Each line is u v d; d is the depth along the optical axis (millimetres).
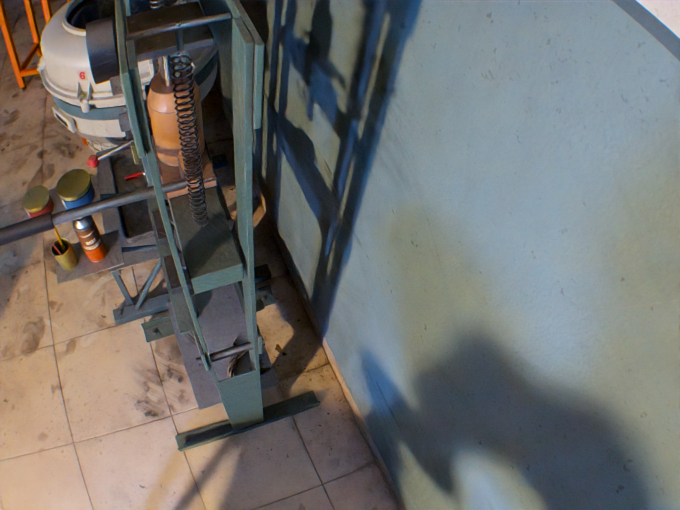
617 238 440
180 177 701
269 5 1236
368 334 1240
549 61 452
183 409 1524
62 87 953
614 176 422
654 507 434
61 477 1288
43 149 2035
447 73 627
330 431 1572
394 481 1410
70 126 1044
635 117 374
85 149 2070
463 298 765
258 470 1457
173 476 1390
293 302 1818
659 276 397
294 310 1800
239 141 487
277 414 1569
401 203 873
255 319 818
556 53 438
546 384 612
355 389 1505
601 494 531
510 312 655
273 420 1538
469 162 649
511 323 659
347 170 1063
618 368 476
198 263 652
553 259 545
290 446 1521
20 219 1800
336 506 1429
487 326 720
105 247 1287
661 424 420
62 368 1504
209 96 2380
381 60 780
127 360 1578
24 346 1509
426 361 960
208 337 1432
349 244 1183
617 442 492
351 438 1569
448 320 831
